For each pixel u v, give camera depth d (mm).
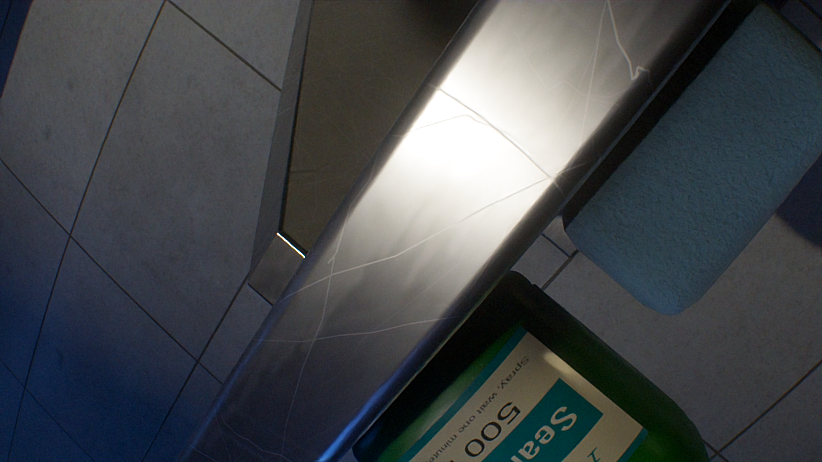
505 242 129
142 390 803
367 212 137
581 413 209
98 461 899
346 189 229
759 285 502
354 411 154
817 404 509
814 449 521
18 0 694
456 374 214
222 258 687
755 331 514
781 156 128
